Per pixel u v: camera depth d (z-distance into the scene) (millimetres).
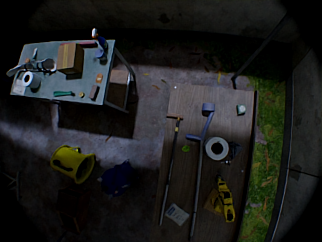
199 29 1837
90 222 1974
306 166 1296
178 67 2028
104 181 1603
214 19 1617
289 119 1683
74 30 2133
